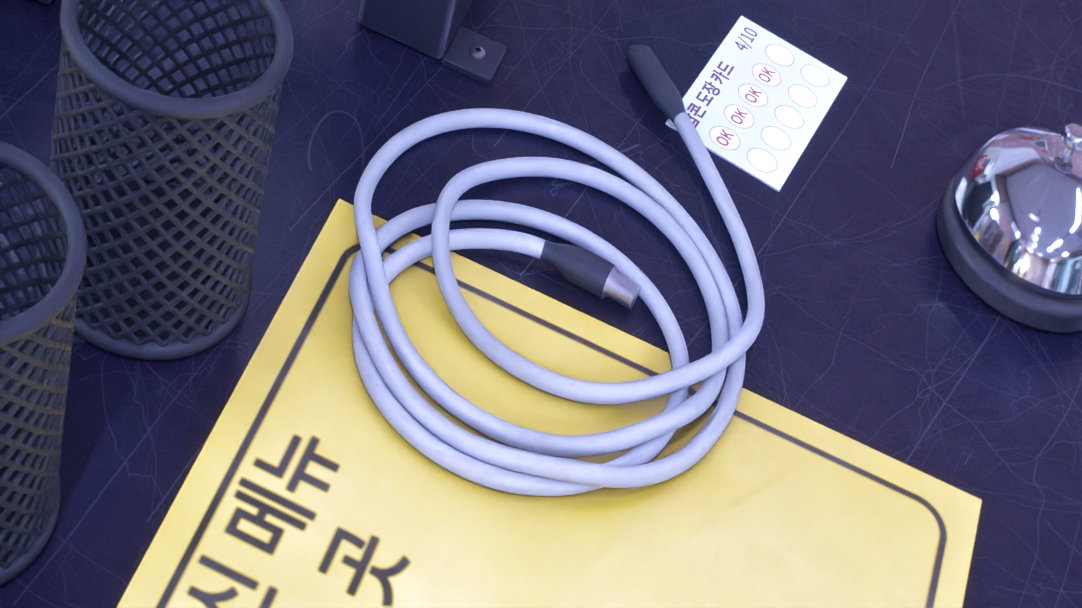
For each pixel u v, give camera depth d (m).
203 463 0.752
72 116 0.733
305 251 0.835
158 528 0.730
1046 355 0.906
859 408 0.856
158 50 0.890
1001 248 0.903
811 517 0.809
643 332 0.853
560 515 0.779
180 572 0.719
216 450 0.758
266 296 0.814
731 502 0.804
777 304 0.884
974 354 0.895
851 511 0.816
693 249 0.881
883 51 1.020
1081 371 0.905
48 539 0.711
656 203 0.895
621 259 0.867
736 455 0.820
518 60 0.945
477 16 0.958
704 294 0.870
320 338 0.806
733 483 0.811
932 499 0.831
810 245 0.913
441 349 0.818
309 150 0.873
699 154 0.921
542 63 0.947
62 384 0.676
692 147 0.923
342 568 0.738
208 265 0.762
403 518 0.759
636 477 0.787
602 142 0.911
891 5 1.047
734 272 0.890
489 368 0.818
